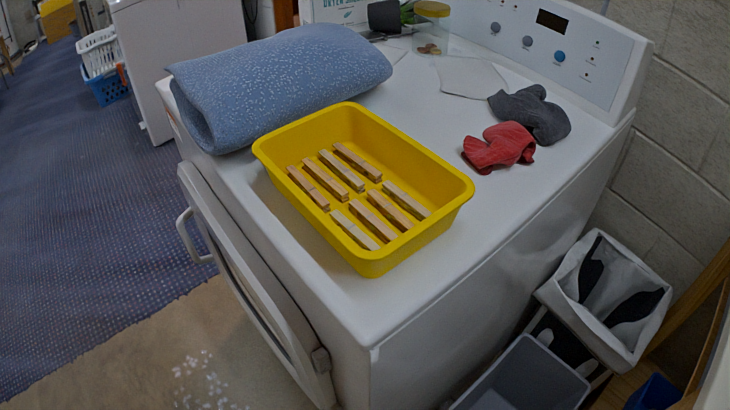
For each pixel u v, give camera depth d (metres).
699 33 0.512
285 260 0.417
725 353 0.292
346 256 0.388
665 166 0.740
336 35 0.564
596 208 0.984
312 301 0.437
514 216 0.443
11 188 1.909
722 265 0.572
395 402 0.599
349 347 0.409
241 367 1.223
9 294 1.344
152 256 1.541
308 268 0.401
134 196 1.802
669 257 0.818
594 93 0.579
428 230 0.383
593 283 1.027
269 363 1.238
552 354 0.863
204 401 1.127
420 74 0.679
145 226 1.660
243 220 0.542
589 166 0.550
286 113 0.496
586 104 0.600
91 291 1.402
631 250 0.928
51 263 1.495
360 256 0.336
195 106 0.512
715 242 0.671
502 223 0.436
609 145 0.590
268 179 0.494
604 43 0.531
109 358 1.202
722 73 0.505
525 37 0.643
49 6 3.892
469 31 0.737
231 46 2.009
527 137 0.490
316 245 0.421
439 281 0.387
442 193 0.431
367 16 0.765
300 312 0.512
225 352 1.260
